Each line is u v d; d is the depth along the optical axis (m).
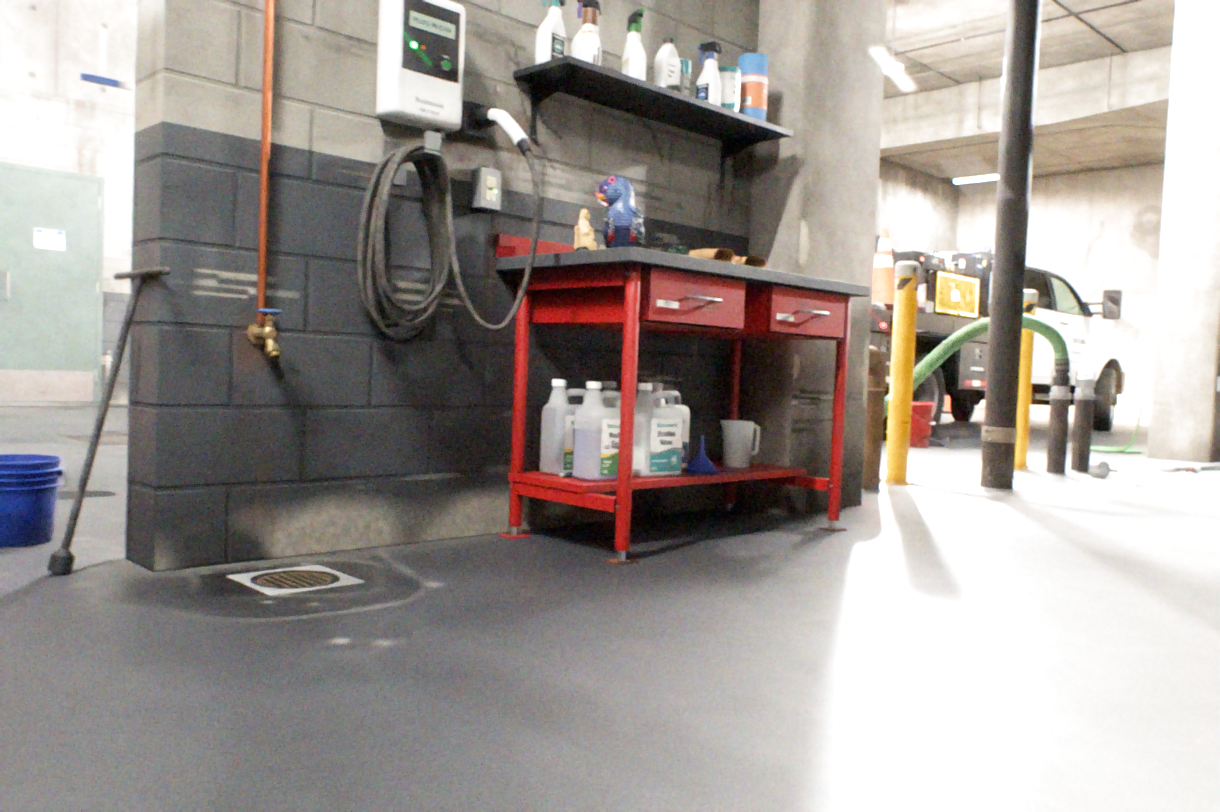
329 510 2.729
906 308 5.072
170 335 2.402
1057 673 1.869
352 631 1.960
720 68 3.581
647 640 1.982
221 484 2.512
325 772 1.289
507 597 2.299
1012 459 5.002
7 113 8.911
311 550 2.699
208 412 2.478
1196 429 7.692
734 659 1.875
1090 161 18.875
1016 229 4.938
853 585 2.589
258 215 2.538
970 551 3.187
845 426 4.116
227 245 2.486
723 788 1.290
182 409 2.433
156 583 2.296
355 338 2.754
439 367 2.956
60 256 9.274
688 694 1.660
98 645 1.799
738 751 1.419
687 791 1.276
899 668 1.860
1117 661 1.969
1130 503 4.717
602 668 1.785
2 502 2.611
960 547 3.256
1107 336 12.498
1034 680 1.819
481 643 1.913
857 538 3.354
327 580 2.416
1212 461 7.661
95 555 2.578
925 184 20.532
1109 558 3.162
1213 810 1.284
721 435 3.910
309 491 2.684
